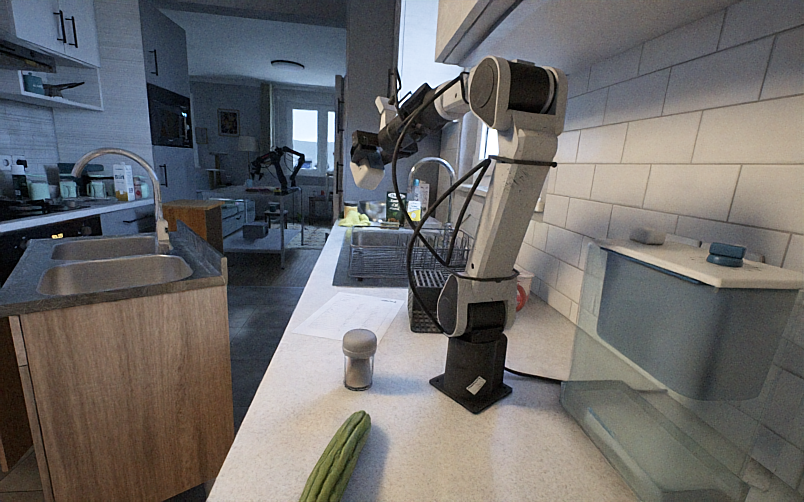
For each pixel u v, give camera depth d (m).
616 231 0.685
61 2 2.008
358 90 2.132
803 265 0.395
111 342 0.984
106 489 1.051
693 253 0.379
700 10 0.502
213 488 0.354
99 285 1.224
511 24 0.563
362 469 0.387
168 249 1.338
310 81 6.555
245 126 7.030
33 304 0.868
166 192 2.646
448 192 0.424
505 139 0.396
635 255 0.371
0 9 1.726
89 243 1.476
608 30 0.589
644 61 0.630
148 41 2.368
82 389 0.965
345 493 0.357
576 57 0.732
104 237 1.529
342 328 0.710
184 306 1.080
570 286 0.827
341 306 0.818
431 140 2.245
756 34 0.450
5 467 1.224
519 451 0.425
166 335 1.066
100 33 2.291
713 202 0.498
